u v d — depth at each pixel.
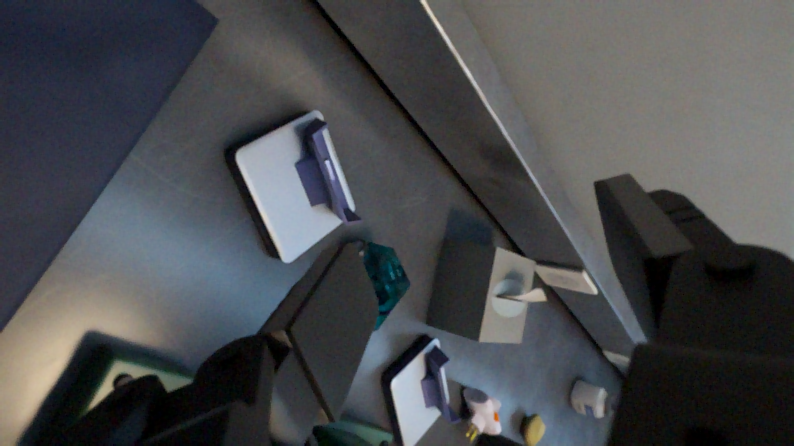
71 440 0.069
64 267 0.289
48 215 0.273
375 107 0.487
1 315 0.260
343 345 0.096
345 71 0.451
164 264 0.336
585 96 0.408
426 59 0.386
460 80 0.393
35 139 0.260
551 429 0.969
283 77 0.398
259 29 0.377
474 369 0.697
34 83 0.257
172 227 0.338
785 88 0.322
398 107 0.515
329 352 0.090
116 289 0.313
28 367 0.280
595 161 0.490
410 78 0.419
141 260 0.324
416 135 0.543
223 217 0.367
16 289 0.264
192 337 0.357
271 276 0.407
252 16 0.371
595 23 0.337
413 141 0.540
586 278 0.677
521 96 0.443
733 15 0.291
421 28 0.355
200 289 0.358
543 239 0.631
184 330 0.351
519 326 0.619
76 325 0.297
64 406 0.290
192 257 0.351
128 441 0.069
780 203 0.432
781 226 0.463
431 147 0.567
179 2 0.319
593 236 0.653
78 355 0.299
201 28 0.332
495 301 0.560
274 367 0.076
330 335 0.092
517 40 0.381
